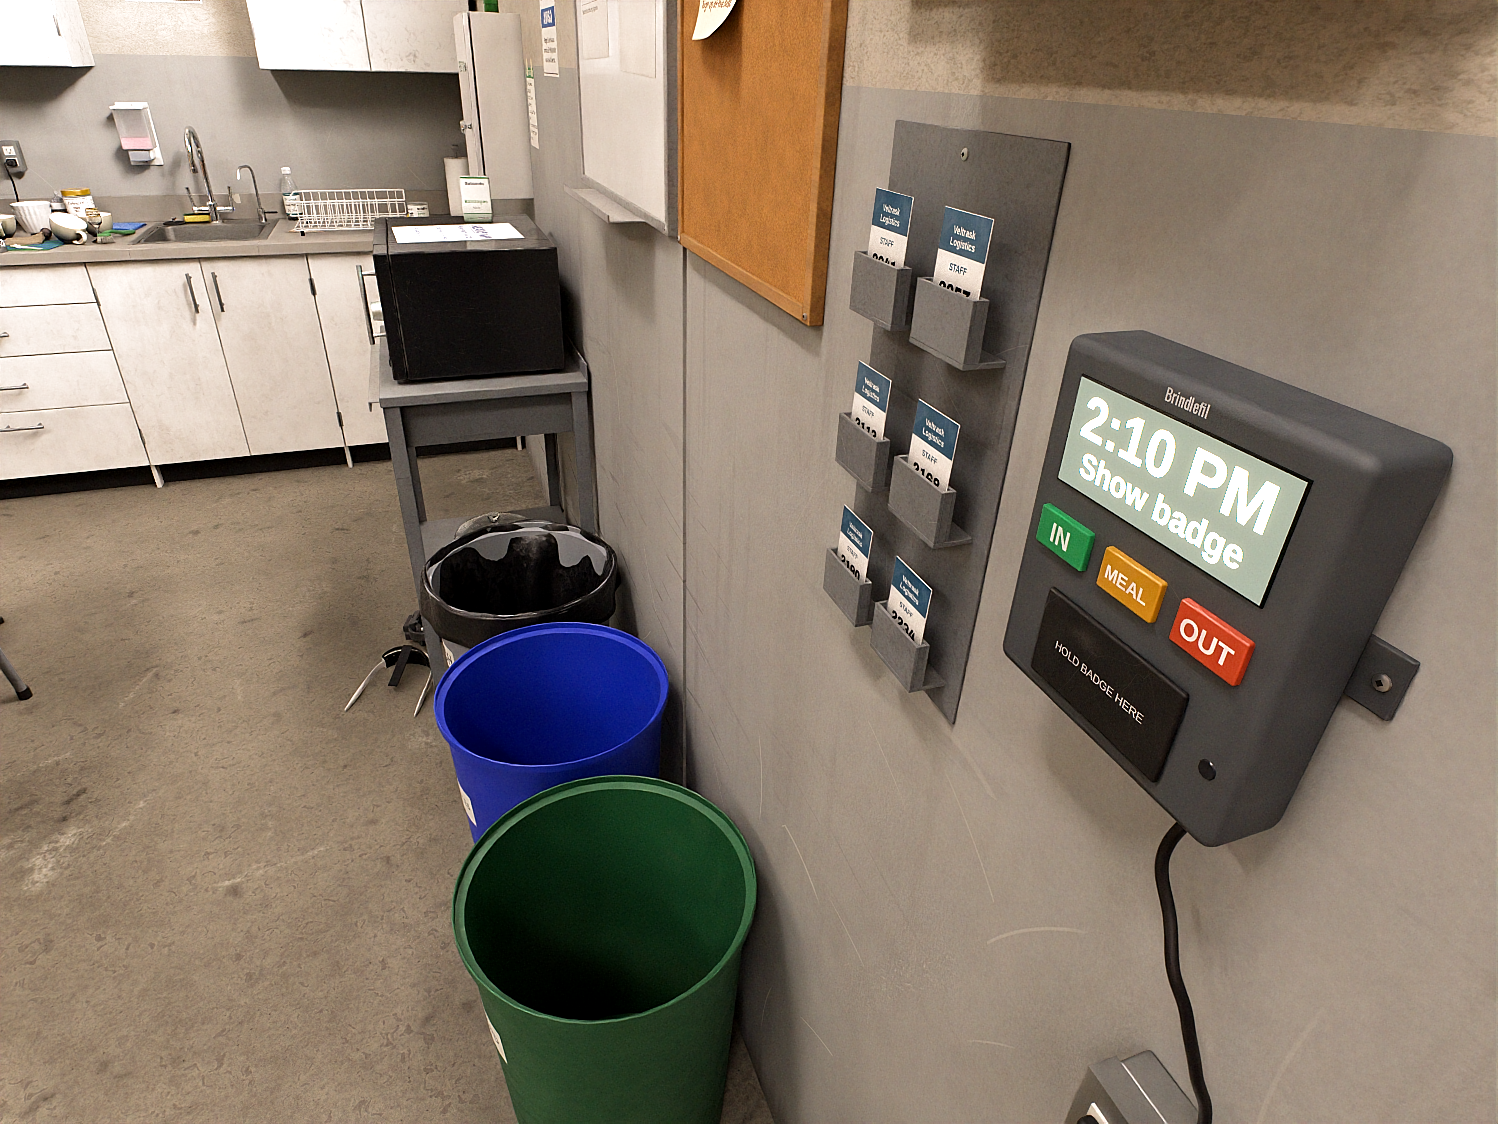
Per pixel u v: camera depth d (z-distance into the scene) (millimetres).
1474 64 291
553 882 1358
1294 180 359
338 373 3387
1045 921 608
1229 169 387
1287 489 328
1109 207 458
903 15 611
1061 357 510
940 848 740
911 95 616
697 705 1497
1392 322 330
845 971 1000
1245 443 344
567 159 1911
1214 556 365
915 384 664
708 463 1225
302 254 3145
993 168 538
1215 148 392
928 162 604
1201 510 368
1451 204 305
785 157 805
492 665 1629
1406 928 359
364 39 3123
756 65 837
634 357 1567
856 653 845
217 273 3081
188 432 3302
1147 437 390
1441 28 299
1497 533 307
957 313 542
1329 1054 403
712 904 1341
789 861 1139
